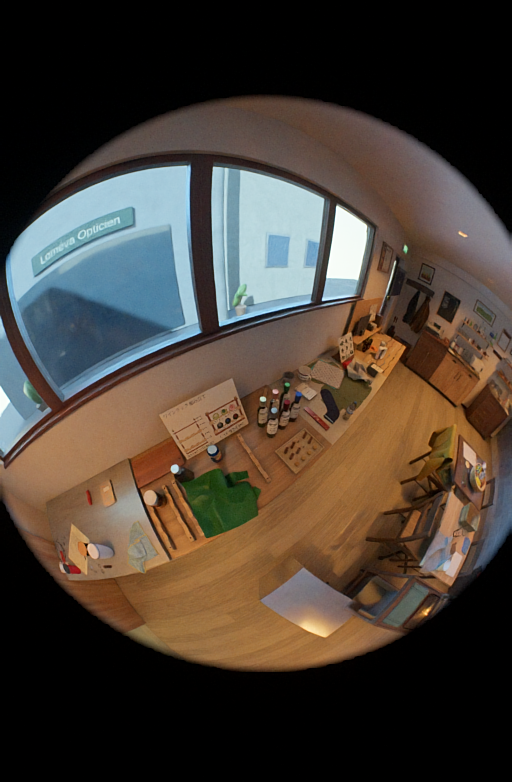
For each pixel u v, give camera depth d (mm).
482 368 1405
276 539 1083
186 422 790
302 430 992
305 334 1240
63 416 380
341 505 1283
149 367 612
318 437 977
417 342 2504
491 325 1061
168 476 753
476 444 1432
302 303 1079
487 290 838
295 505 1312
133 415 679
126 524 490
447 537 350
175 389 781
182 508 645
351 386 1326
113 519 481
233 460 861
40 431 280
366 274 1365
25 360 179
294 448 921
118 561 312
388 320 3021
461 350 1848
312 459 877
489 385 1360
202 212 394
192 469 802
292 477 805
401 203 613
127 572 285
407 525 721
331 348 1711
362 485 1408
